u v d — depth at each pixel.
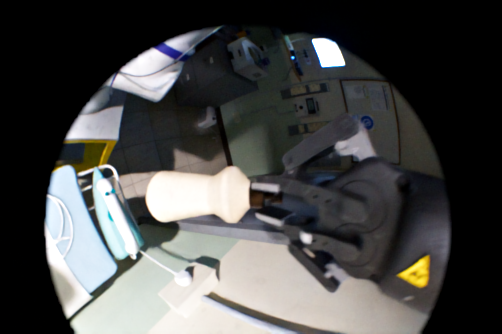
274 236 0.448
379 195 0.059
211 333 0.238
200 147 1.604
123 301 0.328
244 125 1.630
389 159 1.006
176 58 0.200
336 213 0.079
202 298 0.303
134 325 0.254
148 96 0.281
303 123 1.311
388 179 0.052
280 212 0.145
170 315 0.283
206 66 0.852
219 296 0.320
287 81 1.117
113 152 0.821
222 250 0.491
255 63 0.810
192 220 0.686
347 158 1.266
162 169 1.249
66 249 0.211
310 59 0.854
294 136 1.433
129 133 0.895
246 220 0.560
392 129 0.841
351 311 0.211
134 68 0.169
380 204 0.060
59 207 0.186
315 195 0.089
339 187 0.077
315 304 0.251
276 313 0.256
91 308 0.291
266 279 0.341
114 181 0.881
